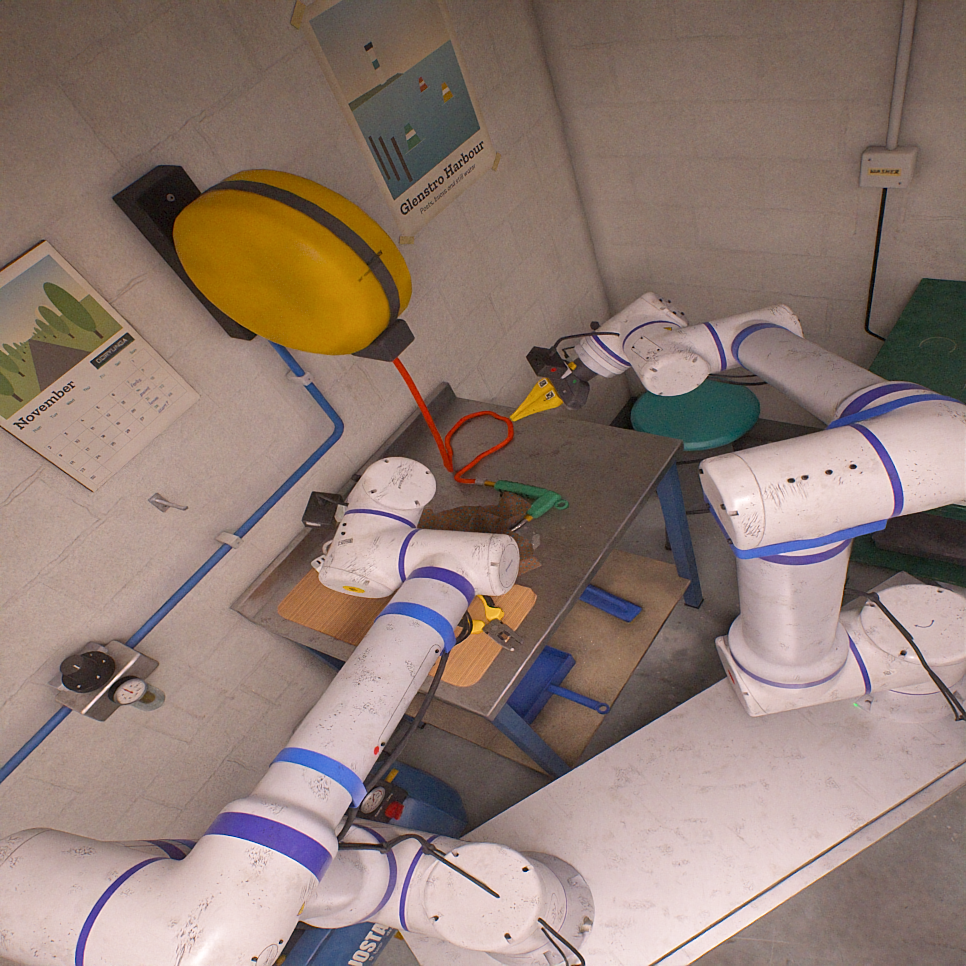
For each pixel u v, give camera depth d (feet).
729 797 4.485
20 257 3.477
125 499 4.366
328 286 3.471
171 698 5.165
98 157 3.621
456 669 4.758
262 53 4.083
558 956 4.140
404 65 4.850
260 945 2.122
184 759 5.463
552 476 5.594
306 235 3.351
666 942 4.101
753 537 2.572
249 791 6.169
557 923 3.866
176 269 4.069
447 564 3.362
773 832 4.315
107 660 4.331
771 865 4.214
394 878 3.714
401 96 4.917
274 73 4.177
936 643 3.881
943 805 6.162
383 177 5.034
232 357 4.601
